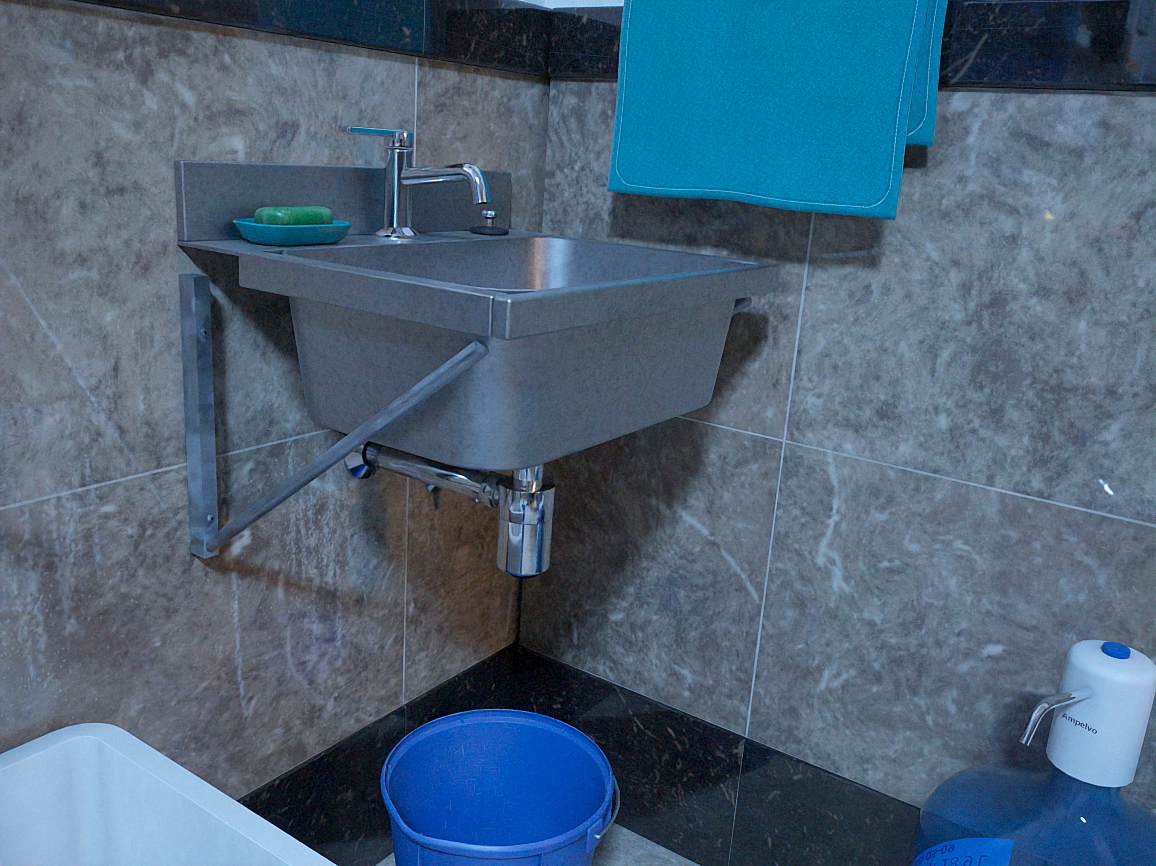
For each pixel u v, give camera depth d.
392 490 1.195
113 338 0.862
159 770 0.837
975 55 0.968
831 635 1.184
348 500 1.138
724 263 1.068
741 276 0.984
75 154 0.802
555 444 0.826
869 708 1.174
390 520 1.203
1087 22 0.910
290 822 1.163
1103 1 0.900
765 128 1.041
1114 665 0.843
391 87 1.061
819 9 0.988
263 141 0.945
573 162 1.264
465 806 1.246
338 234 0.939
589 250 1.164
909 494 1.098
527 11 1.199
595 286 0.783
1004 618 1.064
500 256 1.128
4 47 0.743
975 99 0.985
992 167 0.988
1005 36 0.950
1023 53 0.944
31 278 0.794
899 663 1.142
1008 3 0.944
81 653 0.900
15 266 0.782
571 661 1.424
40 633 0.864
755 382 1.178
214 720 1.044
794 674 1.222
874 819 1.192
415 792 1.188
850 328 1.100
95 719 0.927
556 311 0.738
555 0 1.258
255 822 0.782
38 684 0.872
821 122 1.008
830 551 1.164
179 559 0.966
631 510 1.315
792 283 1.129
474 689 1.416
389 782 1.110
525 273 1.167
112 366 0.867
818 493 1.159
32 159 0.776
